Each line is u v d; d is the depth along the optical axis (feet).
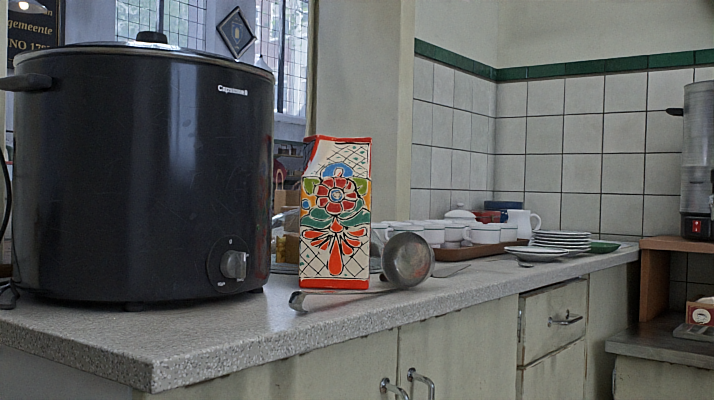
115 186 2.448
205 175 2.585
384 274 3.290
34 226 2.556
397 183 6.230
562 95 7.437
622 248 6.149
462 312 3.507
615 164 7.093
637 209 6.962
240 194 2.725
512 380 4.074
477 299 3.424
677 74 6.731
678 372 5.017
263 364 2.309
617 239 7.083
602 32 7.176
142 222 2.469
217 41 31.148
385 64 6.301
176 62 2.503
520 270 4.182
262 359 2.163
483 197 7.716
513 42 7.786
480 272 4.024
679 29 6.721
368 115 6.419
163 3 29.232
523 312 4.207
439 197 6.881
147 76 2.461
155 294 2.497
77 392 2.107
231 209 2.685
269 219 2.972
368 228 3.181
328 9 6.717
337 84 6.648
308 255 3.193
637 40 6.962
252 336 2.148
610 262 5.355
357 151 3.300
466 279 3.685
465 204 7.352
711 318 5.714
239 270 2.631
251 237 2.797
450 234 5.393
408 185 6.380
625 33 7.034
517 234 6.024
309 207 3.187
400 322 2.833
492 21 7.779
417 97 6.470
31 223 2.568
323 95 6.756
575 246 5.035
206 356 1.972
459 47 7.146
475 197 7.550
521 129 7.724
